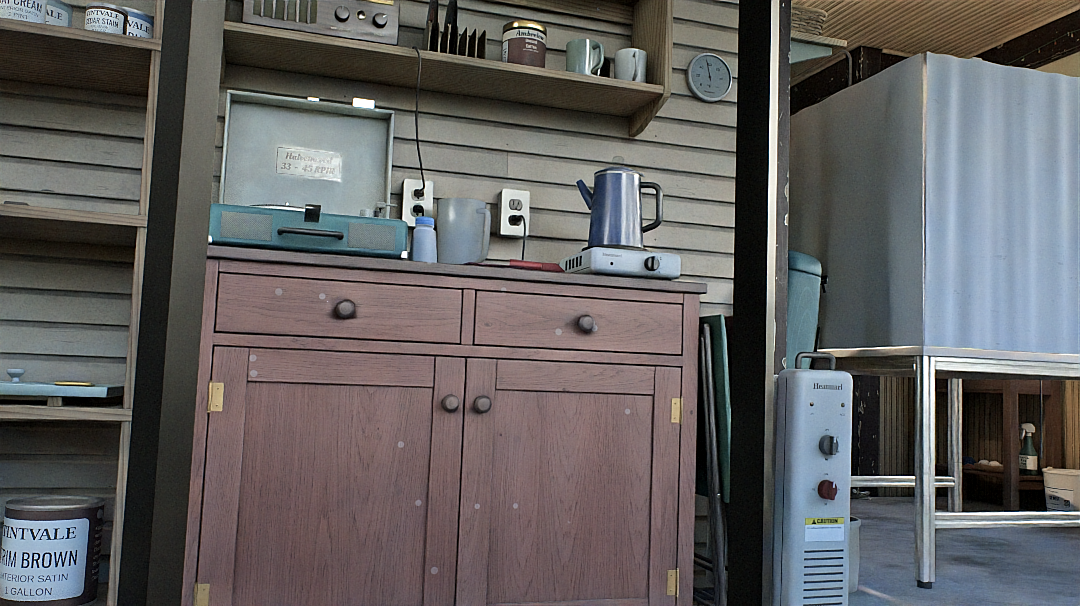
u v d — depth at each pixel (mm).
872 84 3046
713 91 2421
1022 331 2834
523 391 1765
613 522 1802
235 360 1600
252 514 1595
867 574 2874
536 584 1744
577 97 2199
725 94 2424
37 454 1877
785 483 1923
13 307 1885
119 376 1937
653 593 1809
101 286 1938
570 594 1763
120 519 1617
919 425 2759
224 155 1956
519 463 1751
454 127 2210
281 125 2050
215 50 54
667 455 1841
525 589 1736
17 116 1914
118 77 1861
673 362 1863
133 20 1865
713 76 2425
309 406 1639
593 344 1810
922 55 2829
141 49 1691
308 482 1628
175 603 51
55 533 1652
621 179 1997
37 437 1881
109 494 1917
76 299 1926
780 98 2497
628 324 1837
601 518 1794
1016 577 2918
